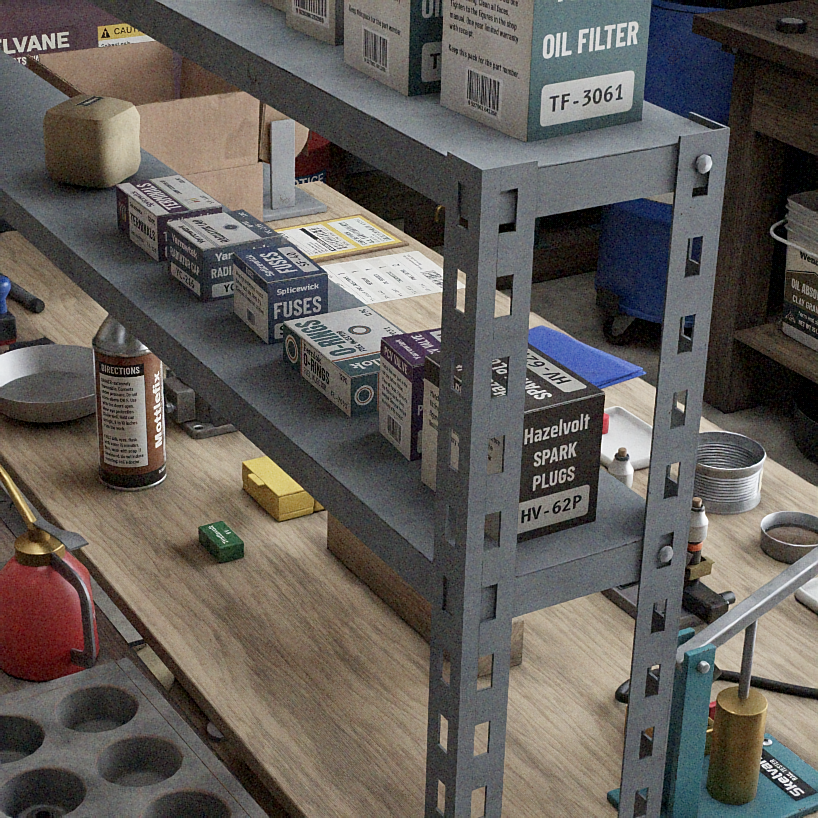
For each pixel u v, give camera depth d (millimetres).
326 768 1440
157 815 1387
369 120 1093
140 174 1785
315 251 2432
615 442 1954
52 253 1648
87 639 1537
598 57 1056
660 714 1244
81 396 1996
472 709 1149
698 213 1084
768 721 1511
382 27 1139
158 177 1778
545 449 1143
